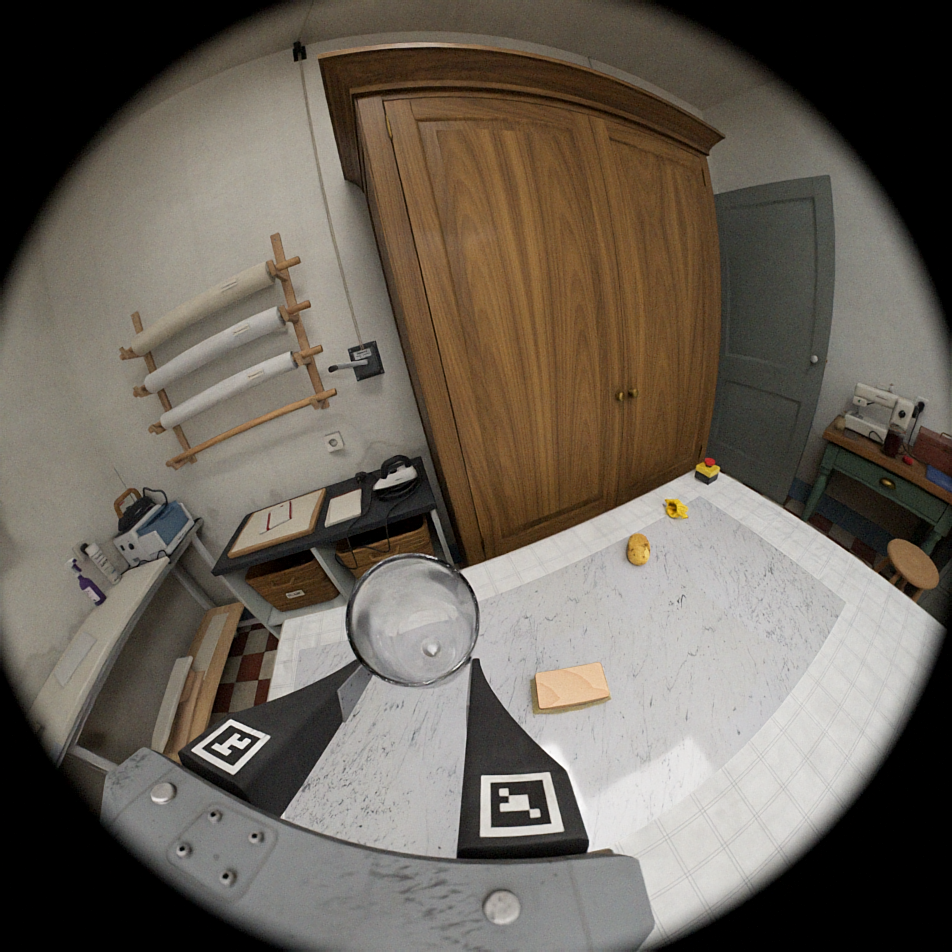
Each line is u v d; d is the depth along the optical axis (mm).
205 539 1220
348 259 917
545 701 388
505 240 575
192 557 1232
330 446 1210
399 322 878
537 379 768
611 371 820
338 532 940
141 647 733
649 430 982
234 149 509
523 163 480
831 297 650
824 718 167
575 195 544
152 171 385
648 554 614
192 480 1075
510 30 405
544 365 755
